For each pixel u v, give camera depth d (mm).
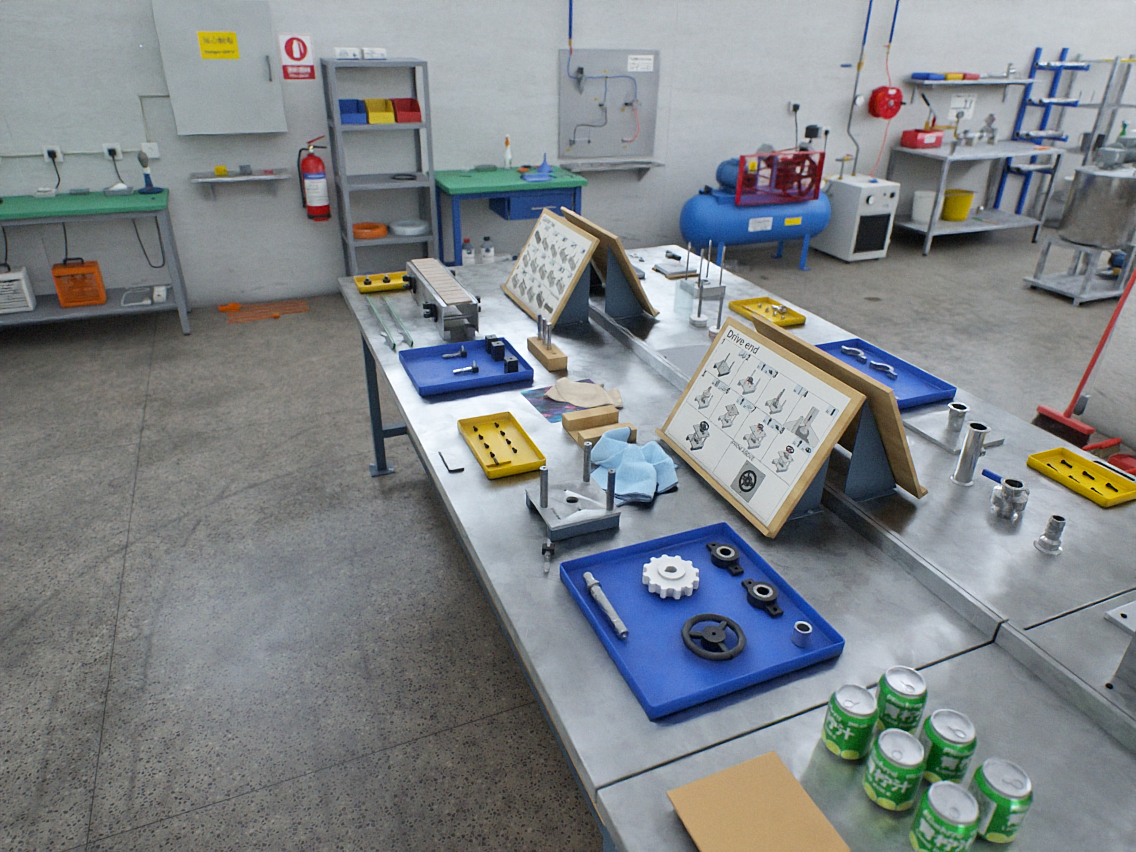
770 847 942
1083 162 7197
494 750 2088
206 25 4268
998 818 951
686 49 5627
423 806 1936
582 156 5649
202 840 1844
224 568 2737
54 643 2399
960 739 1015
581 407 2036
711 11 5577
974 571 1464
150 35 4348
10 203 4233
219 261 5005
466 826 1891
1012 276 6137
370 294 2806
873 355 2392
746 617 1333
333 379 4150
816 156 6486
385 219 5306
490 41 5073
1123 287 5691
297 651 2392
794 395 1586
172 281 4499
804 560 1482
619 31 5378
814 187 6094
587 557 1431
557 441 1872
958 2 6377
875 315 5249
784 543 1529
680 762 1074
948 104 6798
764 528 1526
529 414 1995
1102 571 1473
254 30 4366
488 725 2160
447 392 2099
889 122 6417
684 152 5984
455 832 1877
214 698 2223
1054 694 1199
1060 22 6894
